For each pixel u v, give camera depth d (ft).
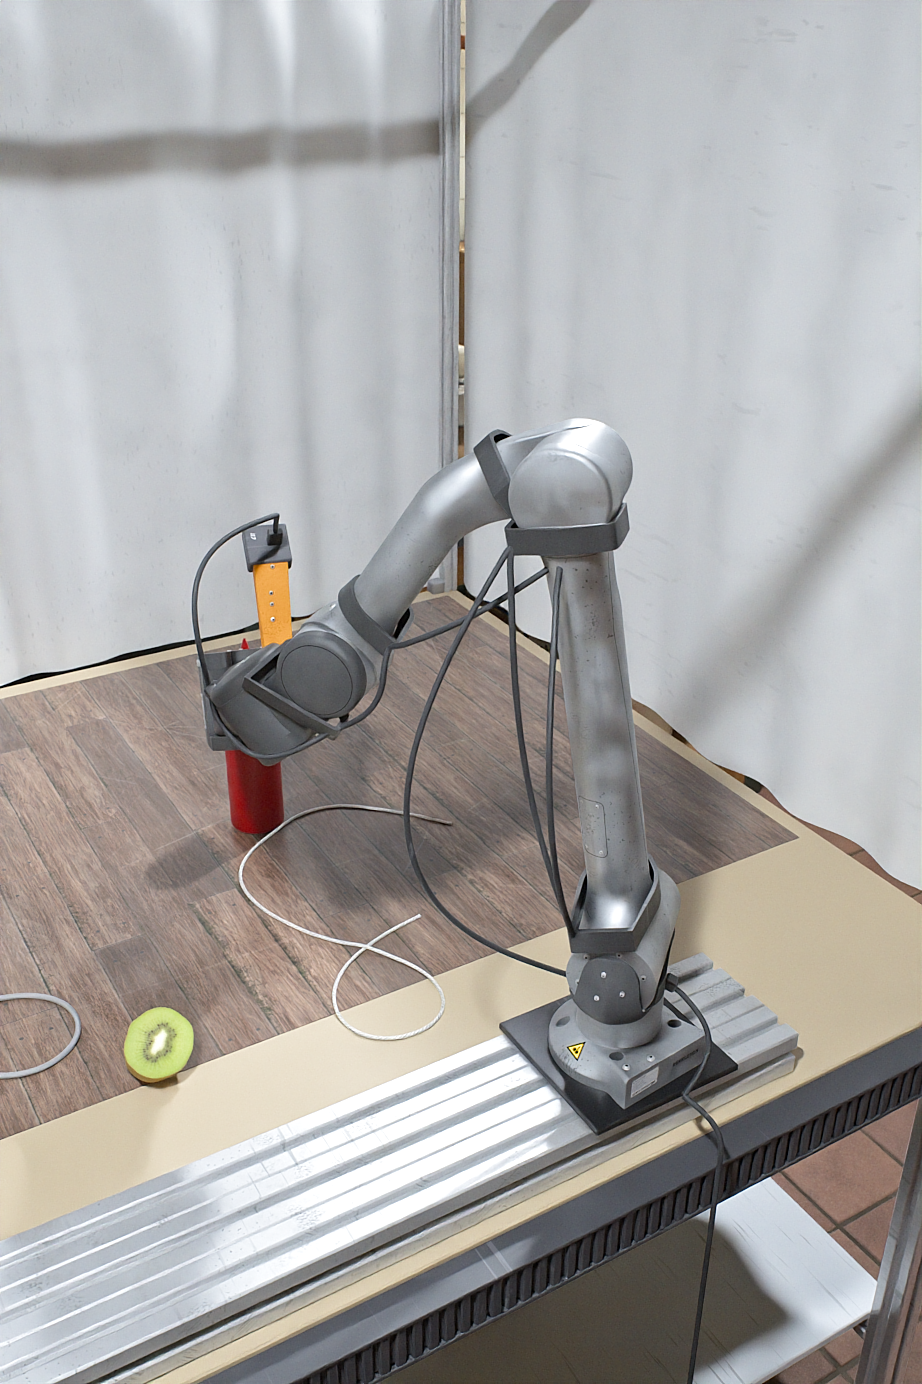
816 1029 3.724
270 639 3.655
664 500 4.974
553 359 5.351
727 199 4.298
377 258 5.630
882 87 3.679
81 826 4.584
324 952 4.000
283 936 4.066
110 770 4.910
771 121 4.038
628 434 5.053
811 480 4.283
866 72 3.727
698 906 4.218
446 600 6.284
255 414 5.653
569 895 4.260
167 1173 3.086
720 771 4.943
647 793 4.801
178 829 4.573
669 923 3.252
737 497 4.551
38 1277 2.833
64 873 4.342
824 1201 6.088
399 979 3.895
